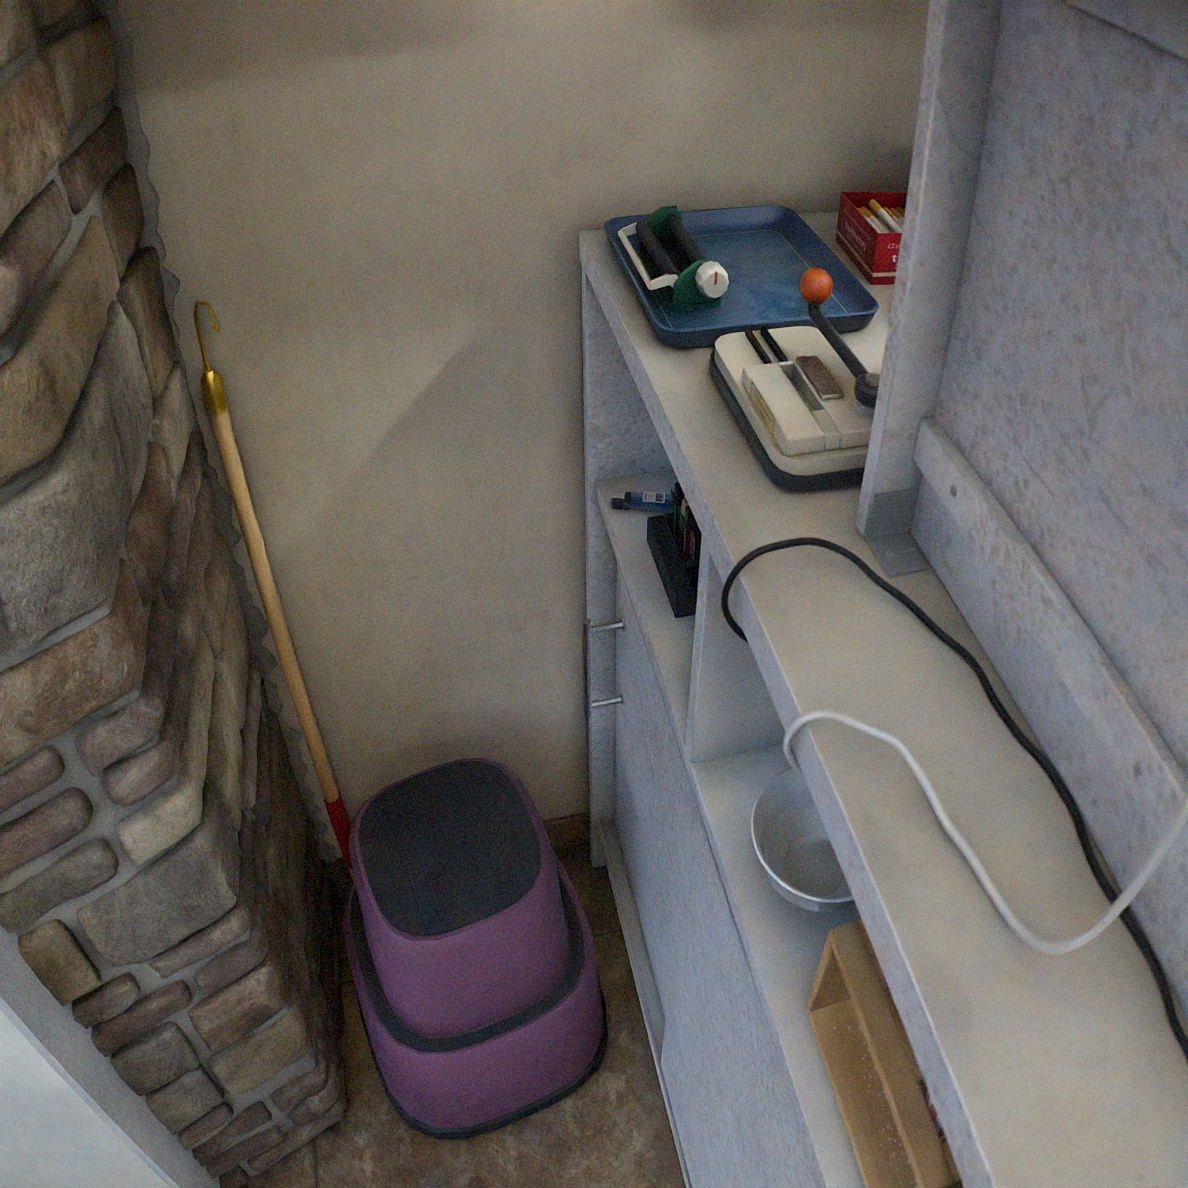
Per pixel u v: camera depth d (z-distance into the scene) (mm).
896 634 564
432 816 1208
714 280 811
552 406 1128
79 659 689
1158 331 362
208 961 970
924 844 460
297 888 1252
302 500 1124
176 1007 954
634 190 990
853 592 591
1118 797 429
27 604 635
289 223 924
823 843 786
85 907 811
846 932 617
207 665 959
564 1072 1307
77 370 642
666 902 1190
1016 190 448
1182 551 367
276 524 1134
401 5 822
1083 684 439
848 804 479
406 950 1087
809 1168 635
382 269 979
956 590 576
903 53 949
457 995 1145
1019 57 419
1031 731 508
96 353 721
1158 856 305
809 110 972
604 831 1549
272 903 1106
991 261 484
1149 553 391
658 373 775
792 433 645
